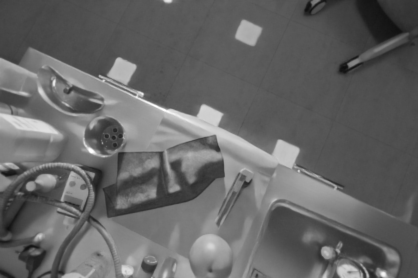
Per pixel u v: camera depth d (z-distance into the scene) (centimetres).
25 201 50.3
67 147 51.7
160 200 49.8
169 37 144.9
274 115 138.5
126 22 146.3
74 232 44.6
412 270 127.4
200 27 145.6
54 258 46.3
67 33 145.6
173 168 50.2
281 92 140.2
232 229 49.2
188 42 144.4
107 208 49.8
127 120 52.3
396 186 133.0
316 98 139.6
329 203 49.9
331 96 139.7
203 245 41.9
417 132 136.7
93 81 53.5
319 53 143.1
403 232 49.1
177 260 48.6
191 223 49.4
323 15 146.1
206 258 39.9
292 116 138.3
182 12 146.9
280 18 146.0
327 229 49.1
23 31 145.9
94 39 145.0
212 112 138.9
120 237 49.3
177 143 51.5
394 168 134.3
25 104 52.9
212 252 40.5
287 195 50.1
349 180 133.6
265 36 144.6
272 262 48.4
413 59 142.3
